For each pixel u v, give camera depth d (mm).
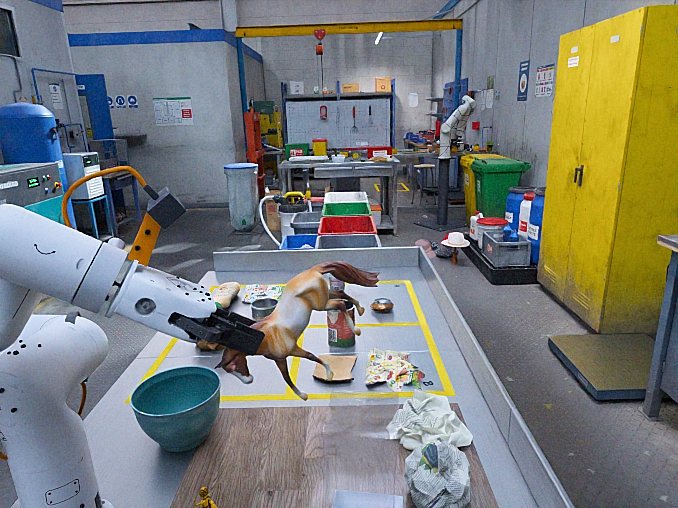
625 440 2143
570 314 3442
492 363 2821
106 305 3891
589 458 2042
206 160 7625
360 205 3126
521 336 3139
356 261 1848
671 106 2601
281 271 1847
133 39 7103
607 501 1819
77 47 7145
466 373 1098
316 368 1133
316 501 750
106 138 6403
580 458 2044
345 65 10540
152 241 528
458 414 950
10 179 3768
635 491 1861
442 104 9532
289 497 759
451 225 6101
